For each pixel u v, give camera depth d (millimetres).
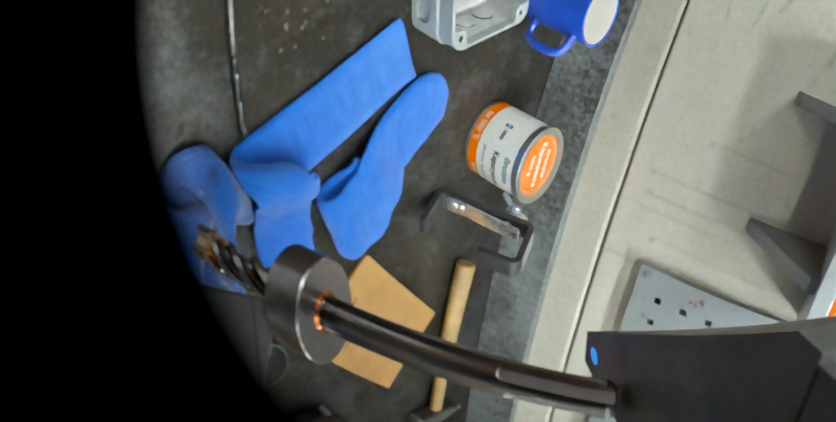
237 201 254
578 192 775
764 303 719
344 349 416
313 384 359
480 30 527
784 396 62
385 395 496
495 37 630
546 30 742
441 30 469
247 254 88
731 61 772
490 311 744
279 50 320
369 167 427
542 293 744
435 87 529
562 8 645
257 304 70
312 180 332
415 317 557
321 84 369
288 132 334
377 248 480
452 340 623
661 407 87
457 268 637
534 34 715
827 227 724
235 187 256
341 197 390
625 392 101
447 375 90
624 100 784
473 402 725
